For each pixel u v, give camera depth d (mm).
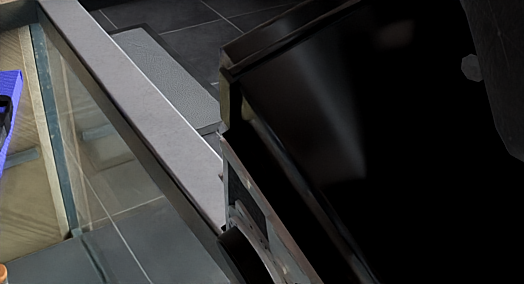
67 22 691
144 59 2505
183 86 2348
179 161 495
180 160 496
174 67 2463
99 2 2871
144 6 2942
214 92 2326
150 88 583
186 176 481
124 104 558
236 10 2950
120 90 577
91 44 649
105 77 595
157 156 501
